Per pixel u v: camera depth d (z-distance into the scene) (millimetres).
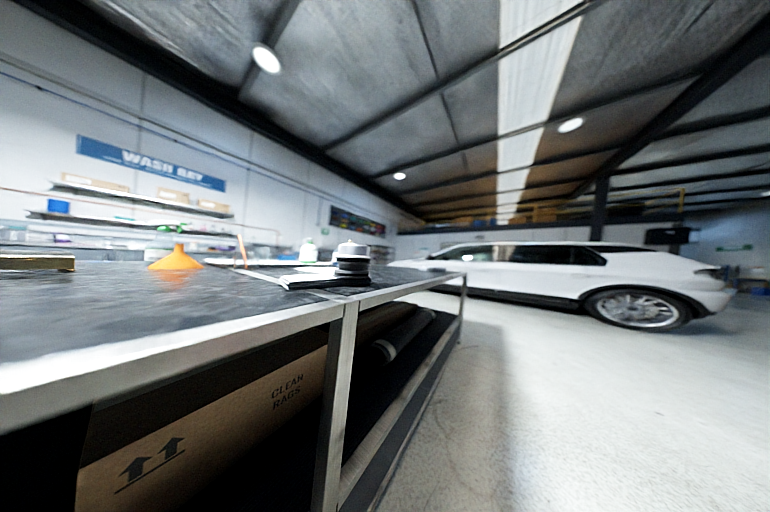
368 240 6409
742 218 6692
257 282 355
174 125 2477
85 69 1931
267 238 3619
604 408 711
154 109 2326
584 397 767
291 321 170
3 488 258
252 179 3301
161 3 1806
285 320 165
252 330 143
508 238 5488
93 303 178
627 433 607
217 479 280
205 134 2736
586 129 3258
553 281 2030
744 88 2422
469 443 546
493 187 6012
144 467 216
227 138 2951
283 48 2173
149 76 2269
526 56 2182
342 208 5214
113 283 277
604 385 853
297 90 2717
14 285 234
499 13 1784
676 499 436
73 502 248
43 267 351
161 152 2409
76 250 1687
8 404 71
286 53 2224
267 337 153
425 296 2794
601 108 2737
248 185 3259
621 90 2535
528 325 1666
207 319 152
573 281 1932
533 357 1083
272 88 2697
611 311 1808
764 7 1668
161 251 640
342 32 1985
